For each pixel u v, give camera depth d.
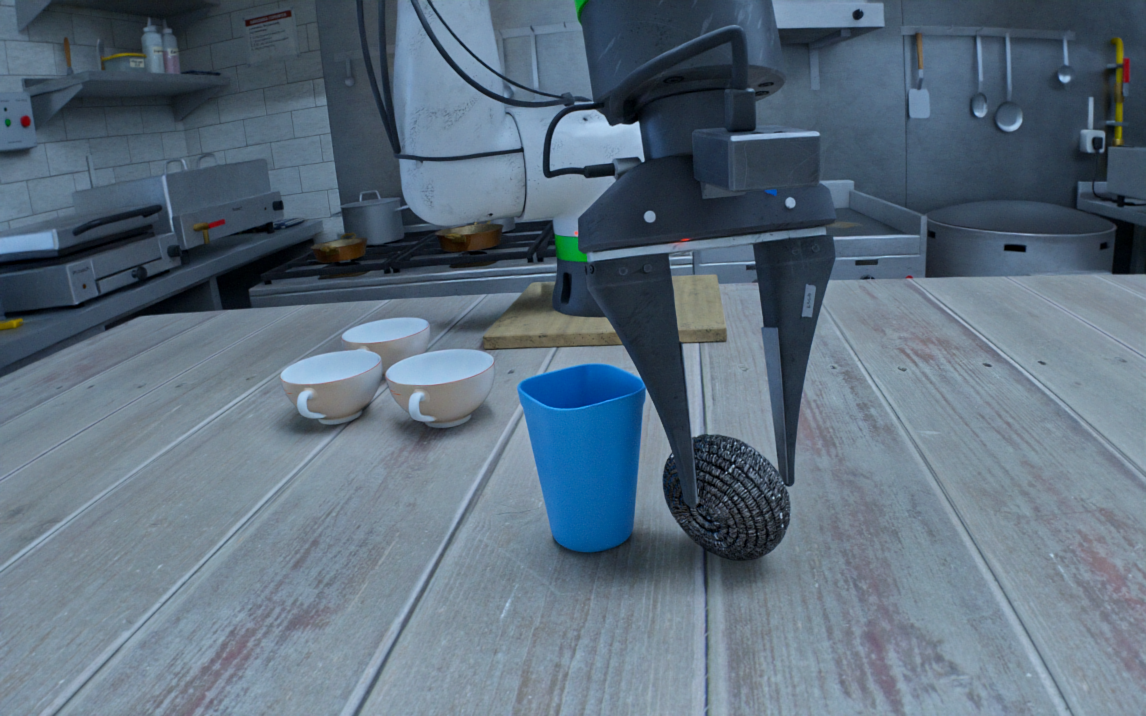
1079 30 2.105
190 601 0.393
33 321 1.276
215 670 0.334
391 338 0.808
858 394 0.611
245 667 0.337
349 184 2.545
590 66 0.351
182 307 1.935
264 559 0.436
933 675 0.291
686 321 0.812
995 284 0.931
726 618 0.352
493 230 1.962
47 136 1.823
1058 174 2.277
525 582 0.399
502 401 0.673
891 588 0.356
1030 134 2.246
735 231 0.349
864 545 0.397
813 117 2.321
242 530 0.473
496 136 0.774
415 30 0.699
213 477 0.558
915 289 0.936
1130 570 0.330
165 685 0.322
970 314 0.806
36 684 0.317
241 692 0.319
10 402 0.800
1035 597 0.327
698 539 0.403
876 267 1.734
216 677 0.329
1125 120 2.180
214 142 2.537
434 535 0.455
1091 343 0.671
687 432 0.363
